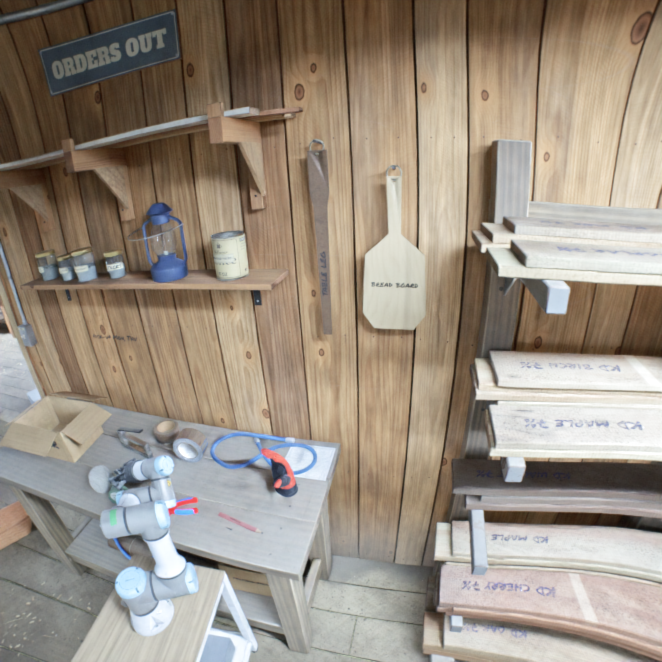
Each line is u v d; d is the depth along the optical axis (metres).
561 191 0.924
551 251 0.613
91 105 1.139
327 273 1.144
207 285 1.137
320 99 0.985
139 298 1.427
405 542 1.653
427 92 0.912
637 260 0.550
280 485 1.103
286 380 1.409
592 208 0.900
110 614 0.938
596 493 0.966
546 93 0.832
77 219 1.351
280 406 1.469
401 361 1.263
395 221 1.032
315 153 1.006
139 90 1.082
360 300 1.210
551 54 0.792
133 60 1.030
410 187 1.032
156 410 1.671
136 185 1.229
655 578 1.037
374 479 1.516
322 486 1.246
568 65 0.792
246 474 1.313
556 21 0.762
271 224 1.177
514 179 0.856
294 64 0.957
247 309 1.324
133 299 1.437
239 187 1.154
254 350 1.389
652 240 0.671
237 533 1.073
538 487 1.024
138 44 1.005
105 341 1.578
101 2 0.986
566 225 0.745
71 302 1.542
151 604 0.879
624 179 0.862
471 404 1.186
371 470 1.498
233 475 1.309
